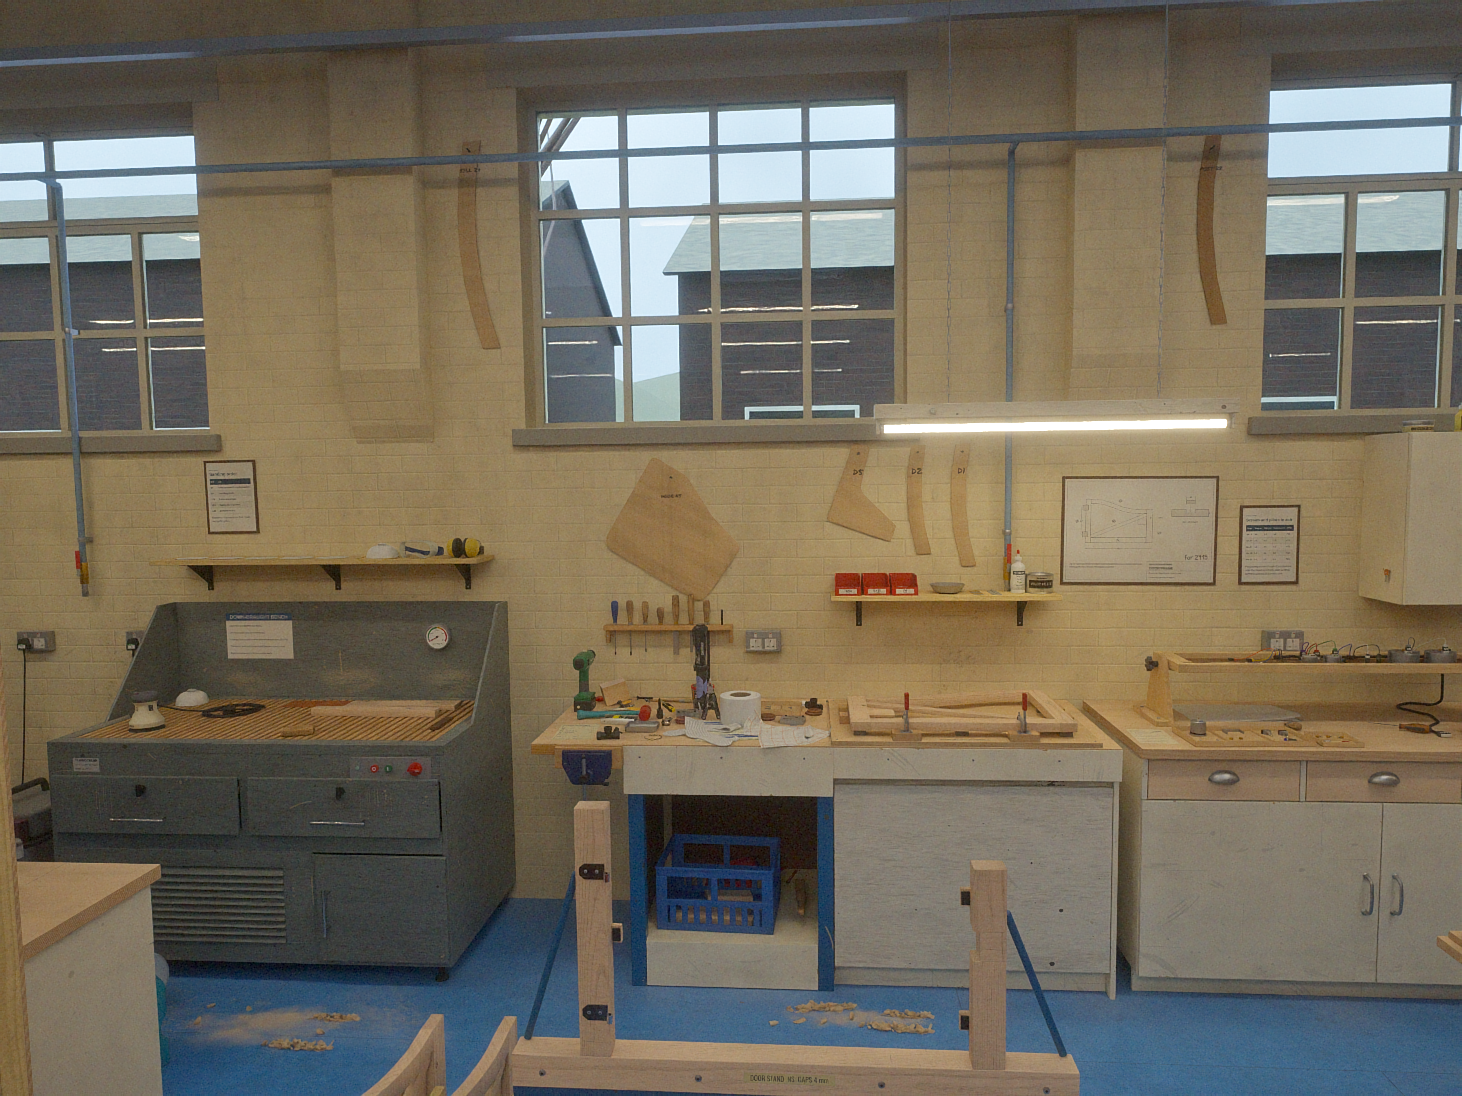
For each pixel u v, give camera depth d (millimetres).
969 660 3978
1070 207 3756
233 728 3659
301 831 3433
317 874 3441
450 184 3986
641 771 3372
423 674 4141
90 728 3684
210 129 4044
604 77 3899
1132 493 3870
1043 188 3810
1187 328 3811
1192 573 3877
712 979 3437
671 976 3448
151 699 3635
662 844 4022
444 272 4017
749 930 3486
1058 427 3332
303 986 3487
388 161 3801
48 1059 2018
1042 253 3830
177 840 3493
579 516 4054
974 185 3829
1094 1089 2847
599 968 2098
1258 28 3699
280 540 4162
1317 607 3857
